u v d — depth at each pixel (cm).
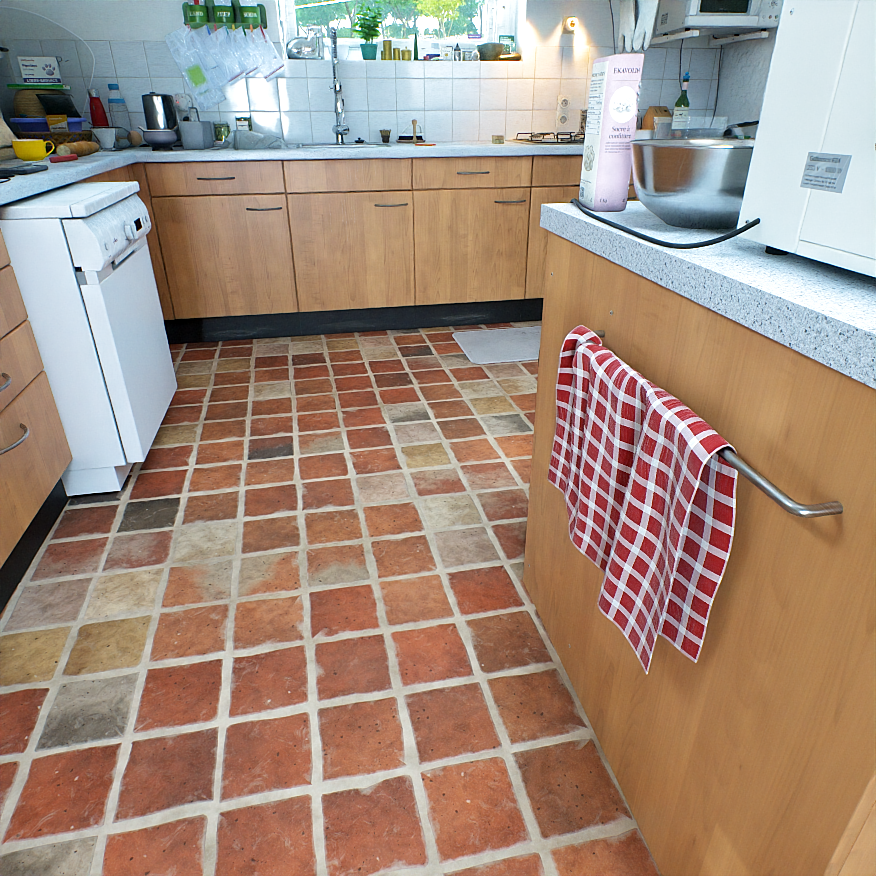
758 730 70.2
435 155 294.2
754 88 336.1
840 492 55.6
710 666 78.4
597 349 90.5
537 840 102.1
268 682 130.3
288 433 231.0
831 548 57.3
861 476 53.3
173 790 109.7
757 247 80.1
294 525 179.5
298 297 315.1
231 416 243.6
